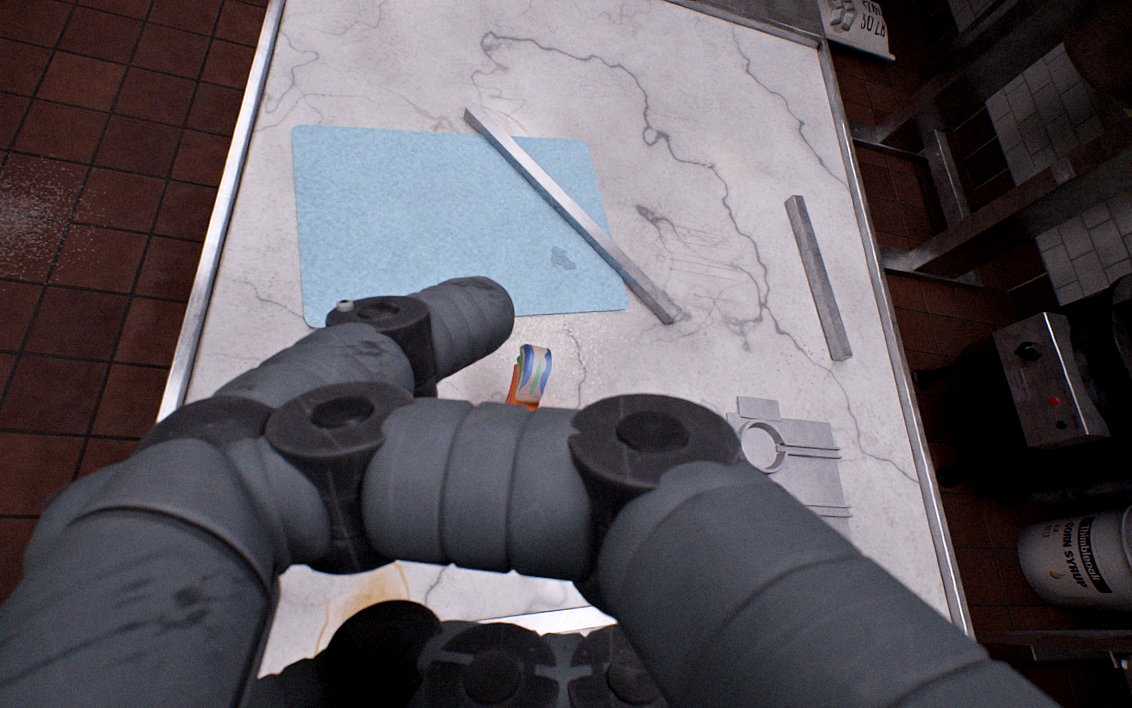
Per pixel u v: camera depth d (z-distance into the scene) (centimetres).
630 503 5.4
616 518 5.4
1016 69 202.7
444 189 61.1
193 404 6.7
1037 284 219.9
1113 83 158.6
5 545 109.1
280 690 7.7
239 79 160.6
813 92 88.0
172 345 130.6
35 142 137.7
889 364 72.0
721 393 62.7
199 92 155.4
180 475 5.4
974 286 221.6
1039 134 225.8
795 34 90.3
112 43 153.0
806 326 70.1
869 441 66.5
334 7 65.9
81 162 139.4
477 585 48.2
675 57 81.1
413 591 46.6
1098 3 157.3
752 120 81.2
